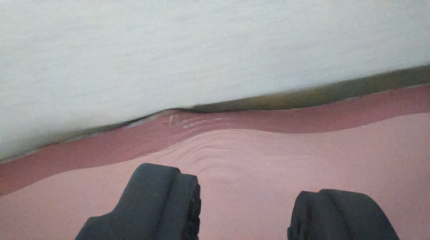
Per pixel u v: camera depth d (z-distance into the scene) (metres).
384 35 0.210
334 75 0.254
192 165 0.235
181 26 0.172
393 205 0.194
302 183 0.211
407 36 0.215
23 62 0.183
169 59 0.200
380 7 0.182
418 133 0.215
